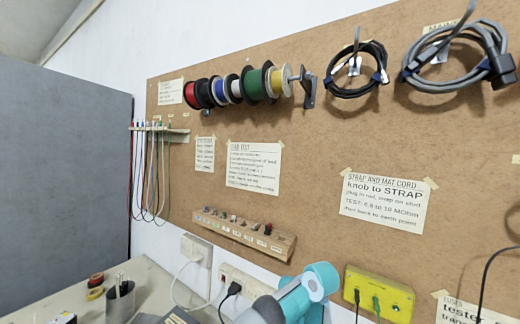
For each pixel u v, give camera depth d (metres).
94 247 0.831
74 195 0.752
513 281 0.263
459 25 0.244
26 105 0.619
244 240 0.442
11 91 0.589
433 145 0.306
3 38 1.994
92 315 0.564
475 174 0.281
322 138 0.406
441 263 0.304
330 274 0.114
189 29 0.681
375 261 0.355
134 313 0.581
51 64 1.984
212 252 0.628
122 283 0.548
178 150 0.704
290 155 0.449
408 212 0.325
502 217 0.267
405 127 0.326
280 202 0.466
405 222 0.328
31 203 0.651
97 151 0.805
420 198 0.316
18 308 0.649
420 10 0.312
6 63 0.576
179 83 0.690
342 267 0.388
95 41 1.228
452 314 0.297
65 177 0.722
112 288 0.567
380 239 0.350
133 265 0.809
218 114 0.582
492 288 0.274
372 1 0.365
